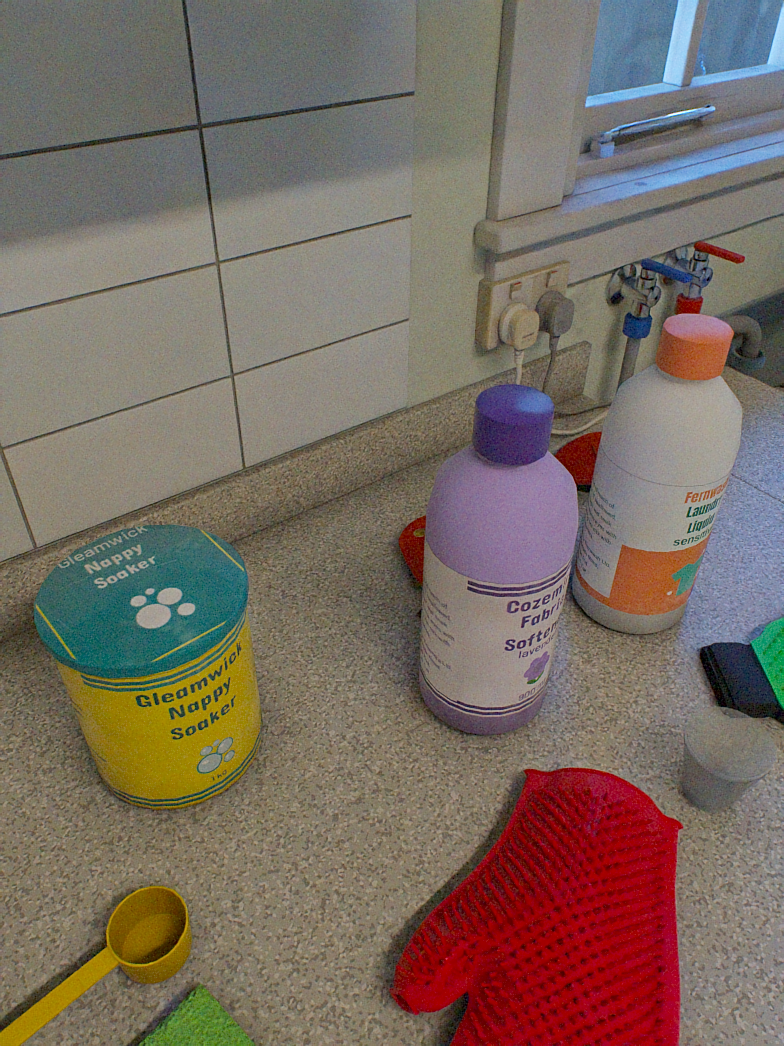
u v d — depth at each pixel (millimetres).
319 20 601
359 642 704
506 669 574
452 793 590
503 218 798
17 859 548
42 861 547
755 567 784
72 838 560
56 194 554
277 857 551
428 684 625
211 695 523
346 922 517
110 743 531
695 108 994
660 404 591
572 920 468
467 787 594
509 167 769
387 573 774
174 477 735
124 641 488
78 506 690
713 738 629
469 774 602
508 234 783
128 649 483
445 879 540
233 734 562
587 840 509
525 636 557
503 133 748
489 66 719
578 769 558
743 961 500
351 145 670
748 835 566
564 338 985
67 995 454
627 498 630
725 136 1034
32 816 573
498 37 709
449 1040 465
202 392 706
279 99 614
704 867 547
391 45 646
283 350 736
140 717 507
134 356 650
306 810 578
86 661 476
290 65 605
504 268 838
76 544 697
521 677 585
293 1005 479
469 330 877
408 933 512
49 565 691
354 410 828
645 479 612
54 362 613
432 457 927
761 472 908
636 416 599
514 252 835
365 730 632
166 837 562
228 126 601
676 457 592
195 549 555
